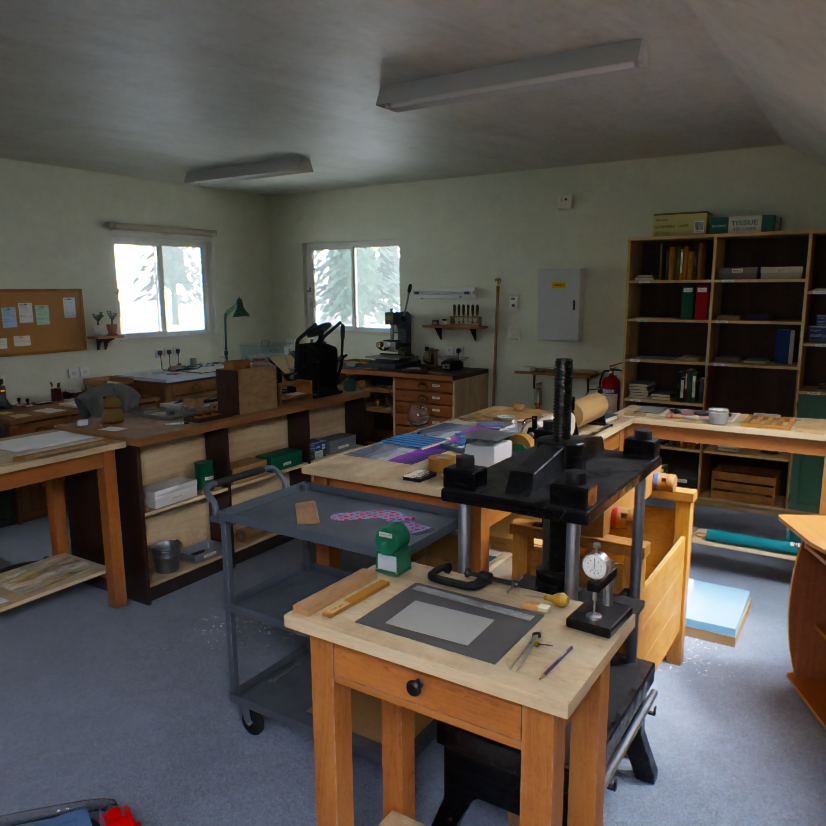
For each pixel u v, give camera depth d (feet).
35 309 18.223
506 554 12.408
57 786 7.746
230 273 23.625
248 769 7.999
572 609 5.371
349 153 16.945
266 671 9.065
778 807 7.362
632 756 7.779
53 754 8.280
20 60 9.903
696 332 17.849
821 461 15.839
